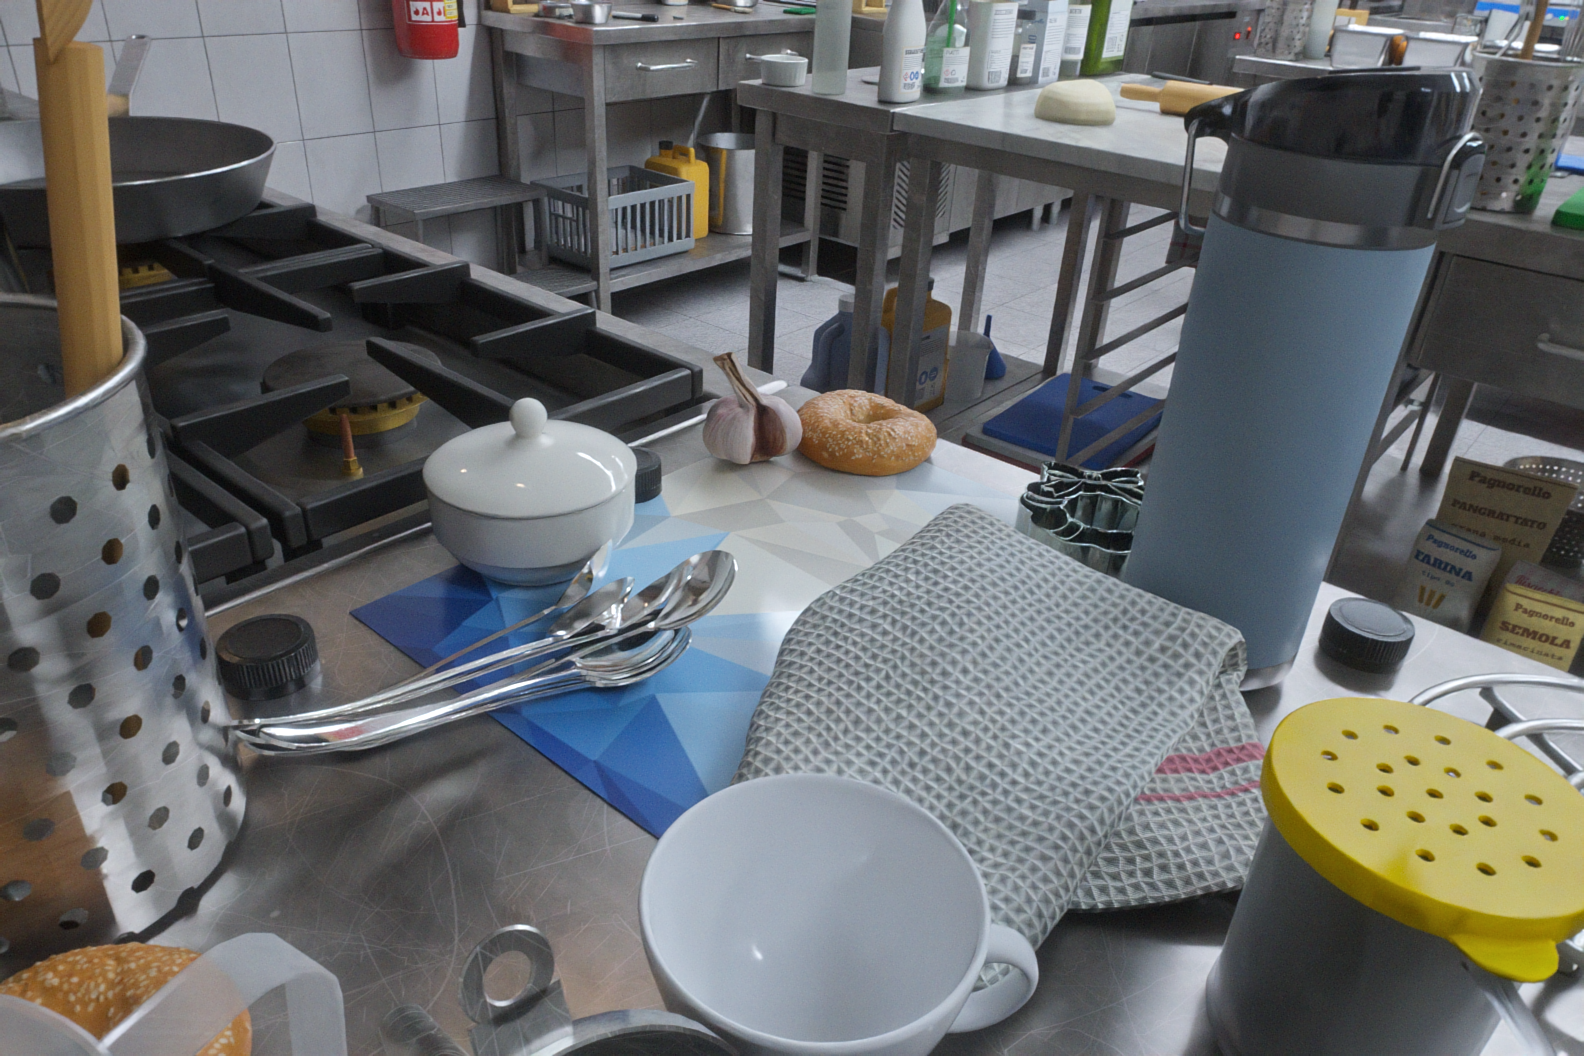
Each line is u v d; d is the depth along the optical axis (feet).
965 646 1.432
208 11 8.487
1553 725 1.497
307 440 2.468
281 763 1.392
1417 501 7.104
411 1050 0.986
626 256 10.916
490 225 11.102
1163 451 1.528
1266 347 1.351
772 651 1.649
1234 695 1.484
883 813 1.118
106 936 1.122
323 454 2.416
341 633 1.636
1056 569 1.556
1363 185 1.239
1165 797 1.336
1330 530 1.480
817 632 1.509
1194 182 5.128
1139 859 1.269
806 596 1.784
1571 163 5.464
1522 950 0.852
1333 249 1.275
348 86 9.514
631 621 1.582
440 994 1.117
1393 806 0.945
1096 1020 1.131
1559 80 4.326
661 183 11.532
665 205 11.073
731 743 1.466
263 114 9.064
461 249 10.945
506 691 1.412
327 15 9.170
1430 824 0.928
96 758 1.047
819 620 1.525
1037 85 7.208
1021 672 1.415
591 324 2.609
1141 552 1.599
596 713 1.504
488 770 1.401
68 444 0.945
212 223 2.965
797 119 6.594
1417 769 0.988
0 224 1.706
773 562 1.869
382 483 1.902
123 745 1.069
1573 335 4.416
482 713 1.496
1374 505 7.022
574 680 1.512
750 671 1.604
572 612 1.638
